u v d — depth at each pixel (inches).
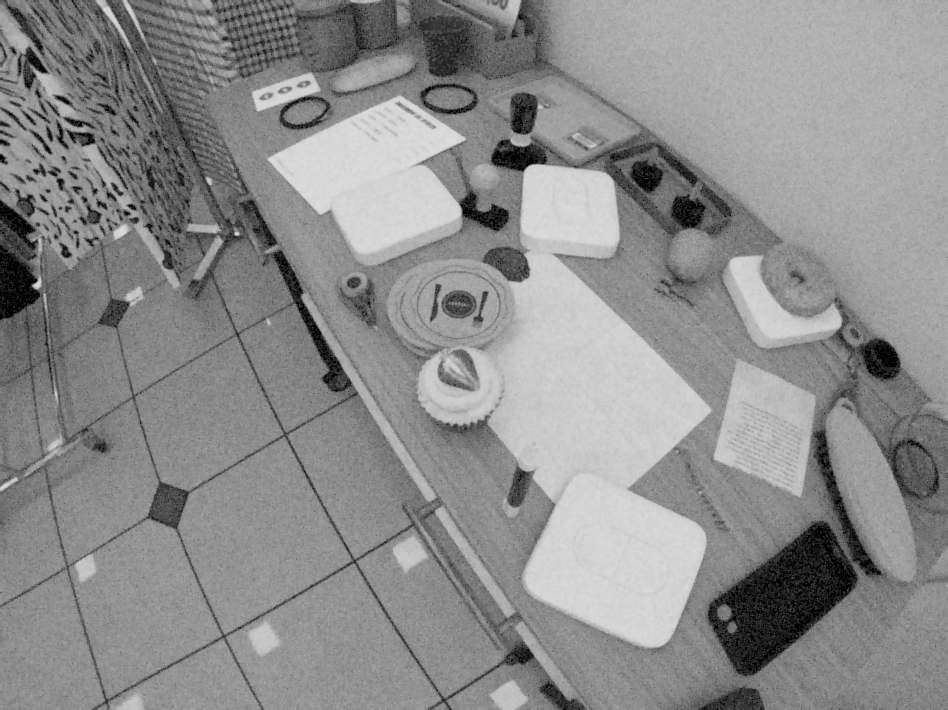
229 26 40.42
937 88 12.35
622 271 19.62
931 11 11.78
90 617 41.39
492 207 20.32
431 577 45.66
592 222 19.57
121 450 50.59
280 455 51.06
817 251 19.56
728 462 15.84
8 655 39.14
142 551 45.30
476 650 42.48
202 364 56.14
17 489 47.45
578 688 12.63
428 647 42.54
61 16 27.90
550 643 13.27
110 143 32.66
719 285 19.45
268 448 51.39
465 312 17.45
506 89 26.01
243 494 48.92
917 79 12.60
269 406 53.71
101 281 62.70
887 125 13.91
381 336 18.02
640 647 13.14
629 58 22.69
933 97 12.51
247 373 55.62
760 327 17.49
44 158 37.35
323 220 20.81
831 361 17.76
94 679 38.55
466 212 20.63
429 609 44.23
